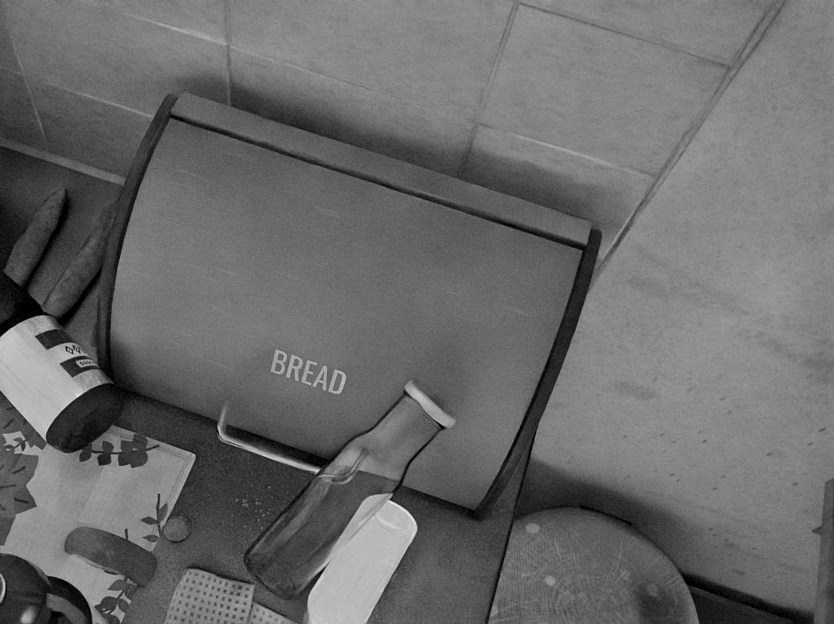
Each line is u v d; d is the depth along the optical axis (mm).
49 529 648
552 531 992
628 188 597
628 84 523
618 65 513
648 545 1000
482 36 528
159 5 593
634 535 1004
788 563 1057
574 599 946
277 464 686
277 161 602
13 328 627
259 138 605
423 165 645
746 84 504
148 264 604
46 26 650
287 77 612
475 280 581
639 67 510
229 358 623
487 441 606
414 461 640
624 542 993
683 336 733
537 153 596
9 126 781
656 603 958
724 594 1217
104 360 658
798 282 631
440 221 591
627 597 952
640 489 1015
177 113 610
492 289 579
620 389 839
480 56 541
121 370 668
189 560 647
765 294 654
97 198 786
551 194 627
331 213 590
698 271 657
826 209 565
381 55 567
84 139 760
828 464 832
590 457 986
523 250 586
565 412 914
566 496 1103
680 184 587
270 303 597
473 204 594
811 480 868
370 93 599
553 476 1064
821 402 749
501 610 947
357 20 549
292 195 593
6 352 624
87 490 663
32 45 674
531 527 997
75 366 629
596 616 939
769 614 1163
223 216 593
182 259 599
